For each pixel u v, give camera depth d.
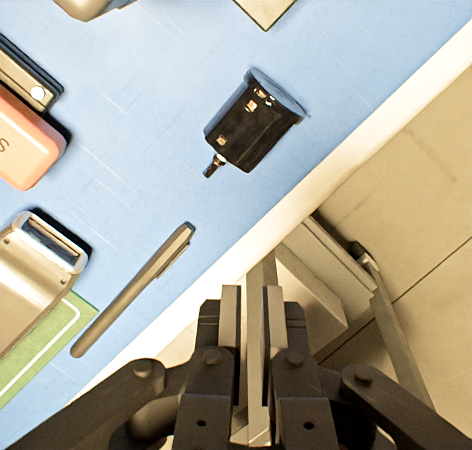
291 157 0.441
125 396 0.167
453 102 1.309
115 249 0.468
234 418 1.613
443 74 0.422
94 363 0.506
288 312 0.212
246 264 0.475
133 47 0.414
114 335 0.496
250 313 0.704
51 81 0.413
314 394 0.169
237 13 0.406
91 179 0.448
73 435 0.154
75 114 0.430
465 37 0.413
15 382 0.509
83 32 0.410
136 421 0.176
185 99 0.426
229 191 0.451
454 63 0.419
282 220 0.461
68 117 0.431
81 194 0.452
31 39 0.412
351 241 1.428
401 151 1.349
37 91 0.400
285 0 0.368
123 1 0.295
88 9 0.248
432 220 1.408
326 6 0.404
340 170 0.447
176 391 0.176
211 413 0.155
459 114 1.319
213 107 0.428
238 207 0.455
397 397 0.169
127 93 0.425
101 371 0.511
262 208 0.456
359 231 1.418
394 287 1.471
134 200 0.454
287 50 0.414
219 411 0.156
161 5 0.404
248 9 0.370
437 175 1.369
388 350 1.075
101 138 0.437
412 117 0.435
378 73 0.420
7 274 0.440
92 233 0.463
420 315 1.499
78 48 0.414
